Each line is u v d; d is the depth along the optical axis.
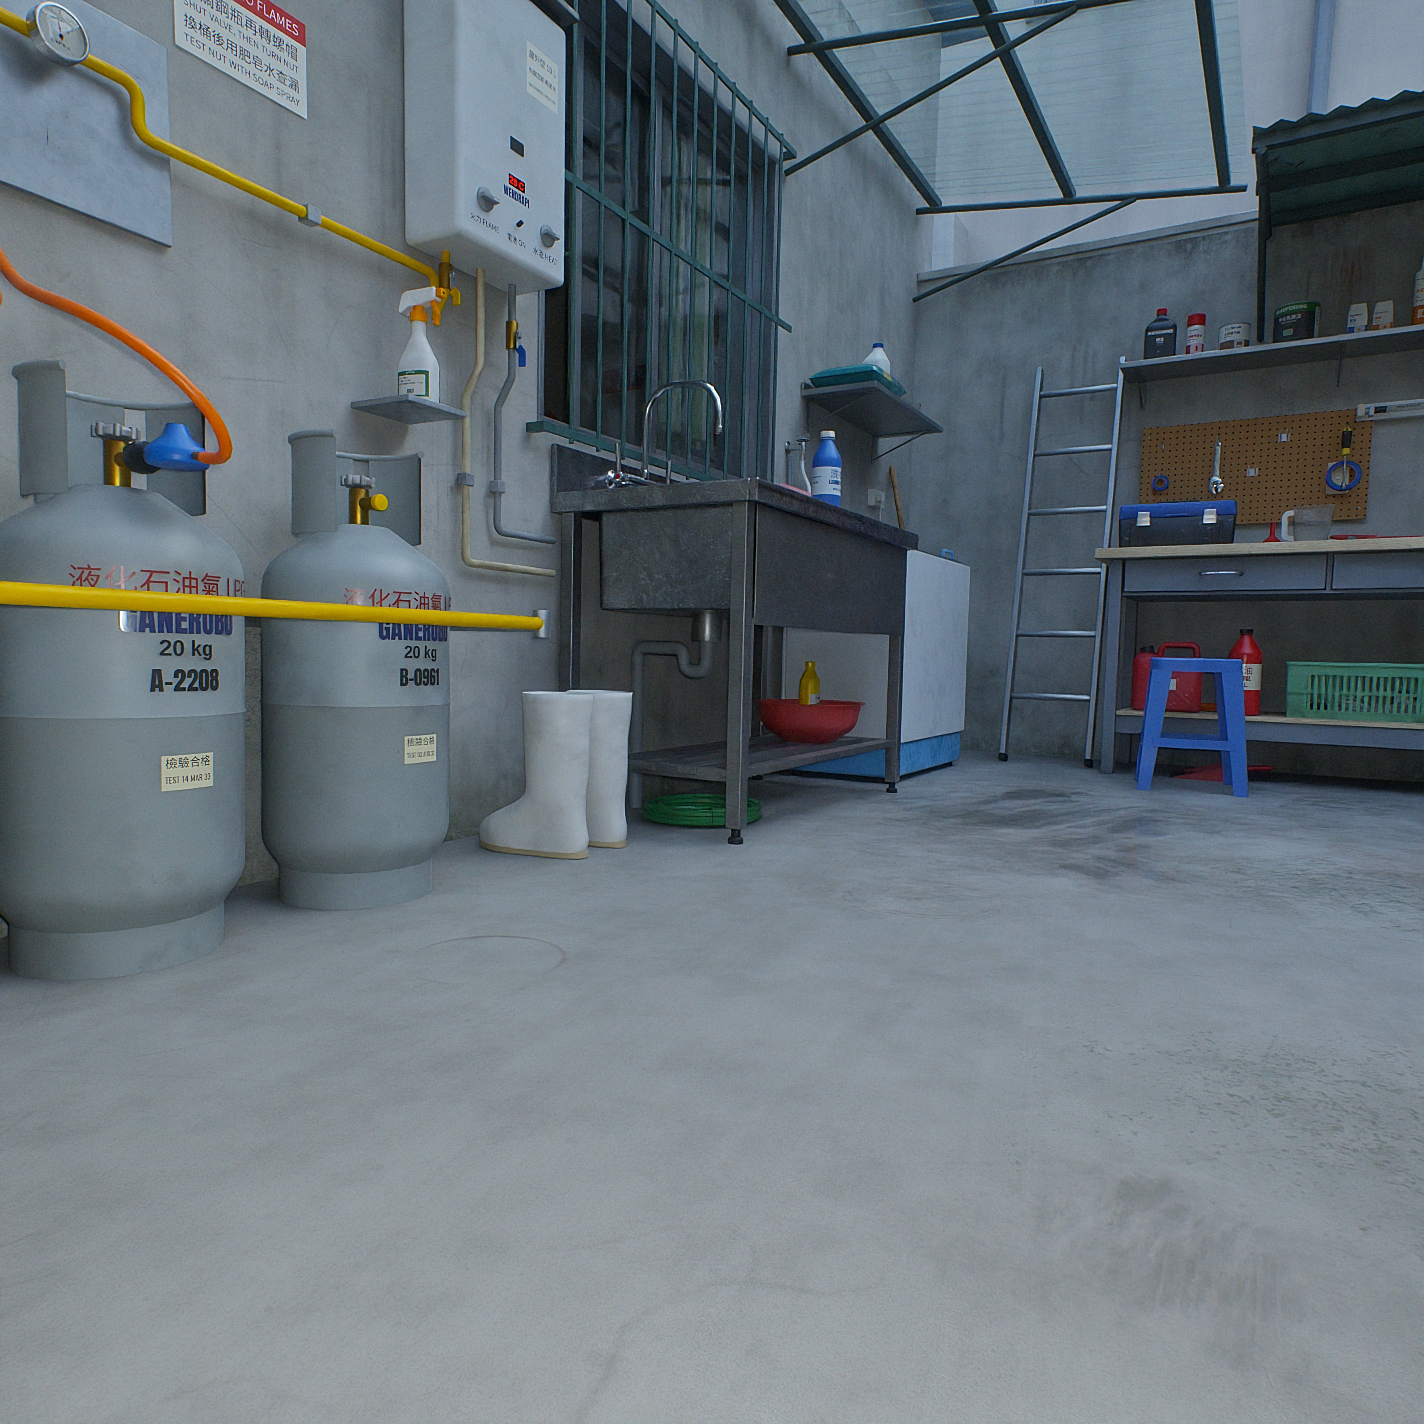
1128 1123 0.938
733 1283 0.686
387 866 1.636
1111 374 4.275
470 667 2.233
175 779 1.286
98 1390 0.585
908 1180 0.825
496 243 2.017
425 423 2.085
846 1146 0.878
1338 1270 0.725
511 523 2.328
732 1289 0.680
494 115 1.997
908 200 4.519
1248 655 3.608
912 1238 0.744
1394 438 3.794
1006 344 4.490
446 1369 0.602
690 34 2.895
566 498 2.416
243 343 1.724
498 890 1.765
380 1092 0.964
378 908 1.629
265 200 1.715
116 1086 0.971
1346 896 1.885
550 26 2.131
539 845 2.053
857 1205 0.786
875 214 4.186
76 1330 0.634
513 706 2.364
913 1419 0.572
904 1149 0.875
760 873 1.946
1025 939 1.535
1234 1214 0.791
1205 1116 0.958
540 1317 0.648
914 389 4.709
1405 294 3.764
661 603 2.346
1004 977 1.350
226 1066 1.018
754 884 1.853
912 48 4.459
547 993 1.245
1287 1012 1.249
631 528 2.376
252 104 1.723
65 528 1.225
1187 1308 0.676
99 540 1.228
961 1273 0.704
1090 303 4.308
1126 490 4.261
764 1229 0.750
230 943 1.428
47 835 1.230
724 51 3.063
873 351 3.976
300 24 1.794
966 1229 0.758
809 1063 1.051
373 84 1.938
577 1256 0.712
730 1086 0.992
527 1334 0.633
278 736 1.596
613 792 2.152
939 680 3.672
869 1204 0.787
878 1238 0.743
